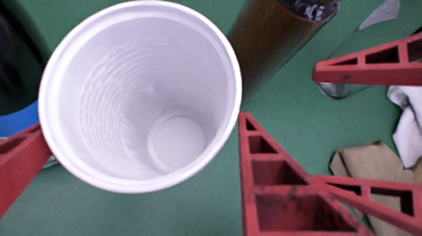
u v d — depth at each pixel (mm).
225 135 93
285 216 69
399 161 425
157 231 314
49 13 372
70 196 301
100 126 135
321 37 509
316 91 458
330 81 123
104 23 112
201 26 109
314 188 67
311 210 68
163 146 193
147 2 109
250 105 411
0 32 133
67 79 111
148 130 196
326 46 504
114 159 130
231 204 349
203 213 336
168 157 190
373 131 463
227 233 335
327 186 99
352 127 453
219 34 103
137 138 180
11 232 275
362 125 460
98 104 134
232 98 101
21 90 161
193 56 130
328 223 64
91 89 127
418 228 86
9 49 140
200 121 197
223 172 362
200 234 326
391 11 329
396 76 112
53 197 296
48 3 377
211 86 140
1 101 158
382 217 95
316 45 498
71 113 113
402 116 477
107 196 312
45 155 103
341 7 559
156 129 198
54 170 306
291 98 438
